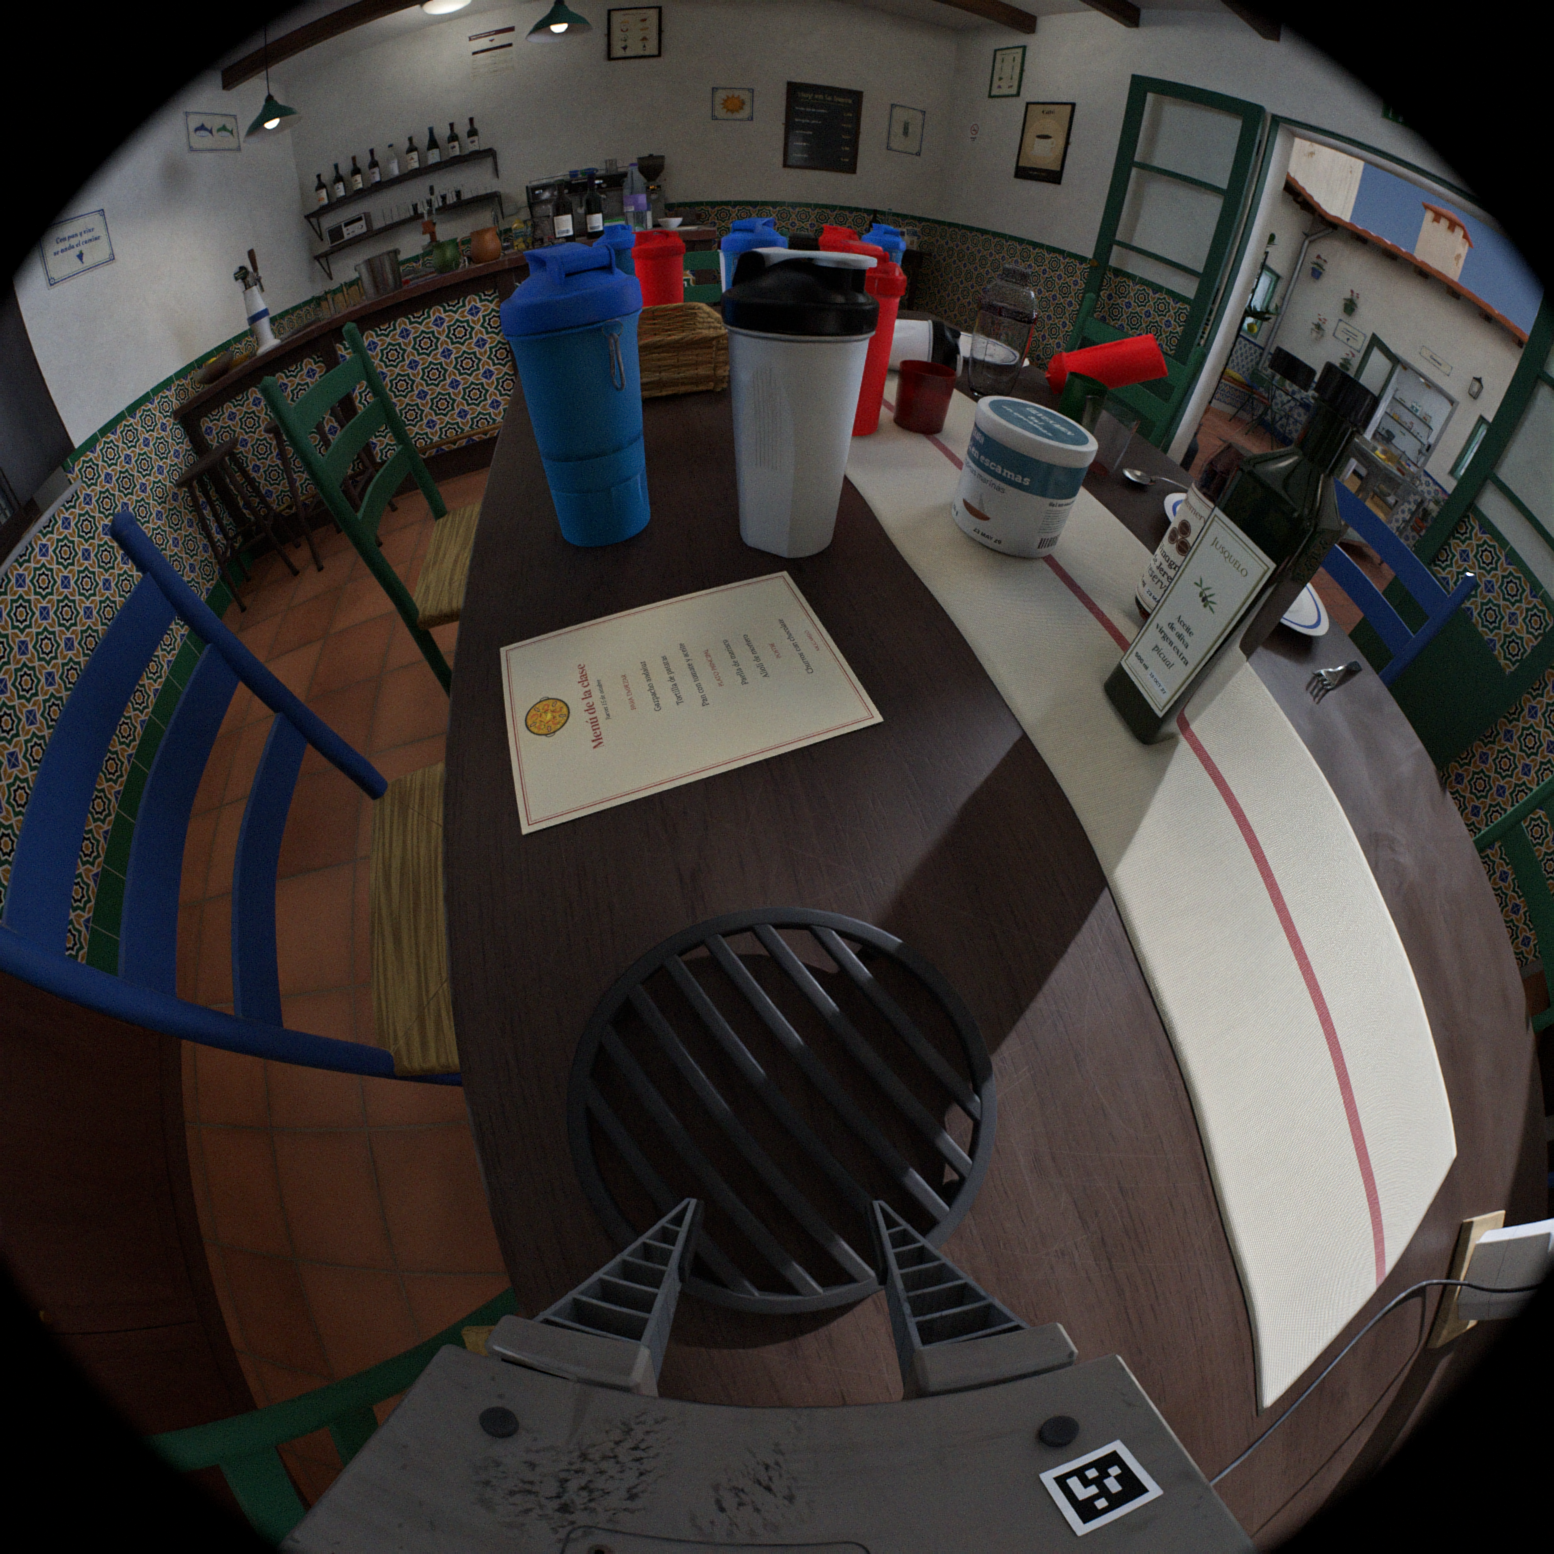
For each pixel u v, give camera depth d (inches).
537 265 9.03
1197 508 11.15
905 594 14.97
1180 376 29.58
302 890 38.23
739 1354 5.80
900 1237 4.38
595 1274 3.44
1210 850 10.97
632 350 11.30
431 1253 24.57
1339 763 12.85
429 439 68.60
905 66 55.76
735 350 10.53
